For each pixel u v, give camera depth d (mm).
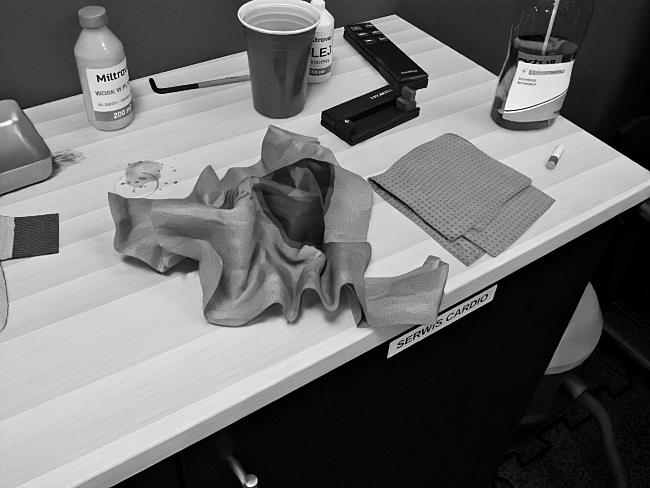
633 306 1790
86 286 572
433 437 890
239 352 529
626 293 1793
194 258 567
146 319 549
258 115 791
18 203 648
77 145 725
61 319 543
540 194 703
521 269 713
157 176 690
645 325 1764
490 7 1162
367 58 903
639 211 1341
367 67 896
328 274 576
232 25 878
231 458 580
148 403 489
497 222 662
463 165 729
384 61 870
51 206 647
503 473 1433
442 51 946
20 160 698
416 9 1059
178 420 480
